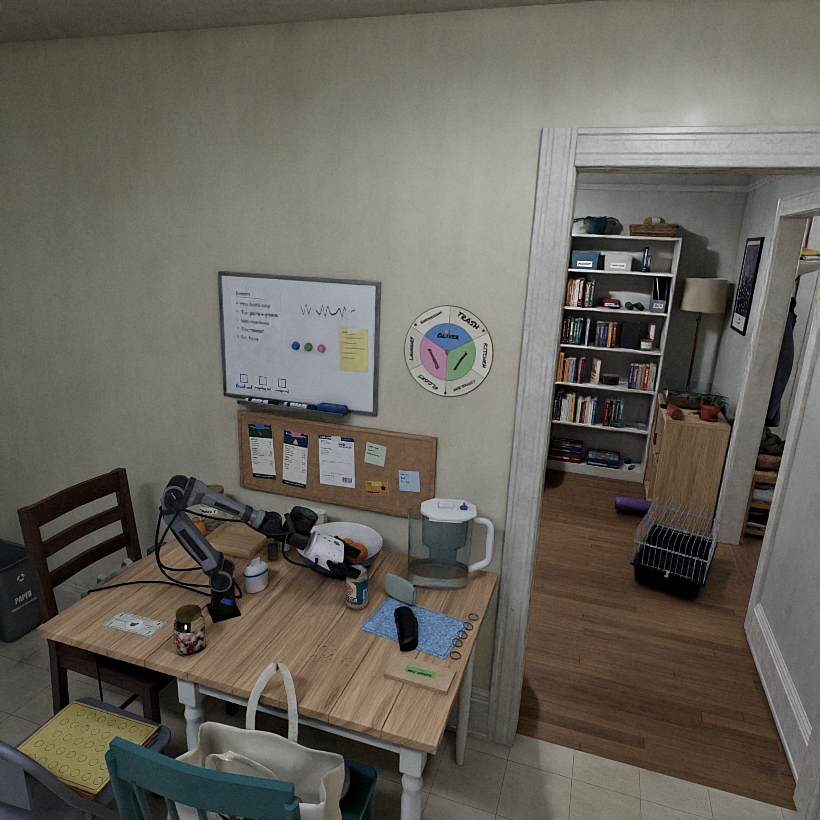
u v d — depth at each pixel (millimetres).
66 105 2159
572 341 4759
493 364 1909
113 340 2361
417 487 2090
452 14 1693
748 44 1501
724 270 4543
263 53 1889
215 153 2025
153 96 2044
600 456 4969
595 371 4782
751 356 3581
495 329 1879
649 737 2309
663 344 4524
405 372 2010
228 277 2117
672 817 1986
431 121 1783
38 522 1919
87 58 2085
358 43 1792
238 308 2136
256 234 2053
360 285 1971
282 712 1505
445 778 2094
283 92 1900
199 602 1774
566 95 1655
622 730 2337
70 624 1652
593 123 1652
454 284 1884
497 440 1969
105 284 2305
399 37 1752
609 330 4655
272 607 1765
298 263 2032
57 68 2132
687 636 2928
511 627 2109
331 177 1921
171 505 1574
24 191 2314
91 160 2184
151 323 2284
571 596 3221
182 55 1974
